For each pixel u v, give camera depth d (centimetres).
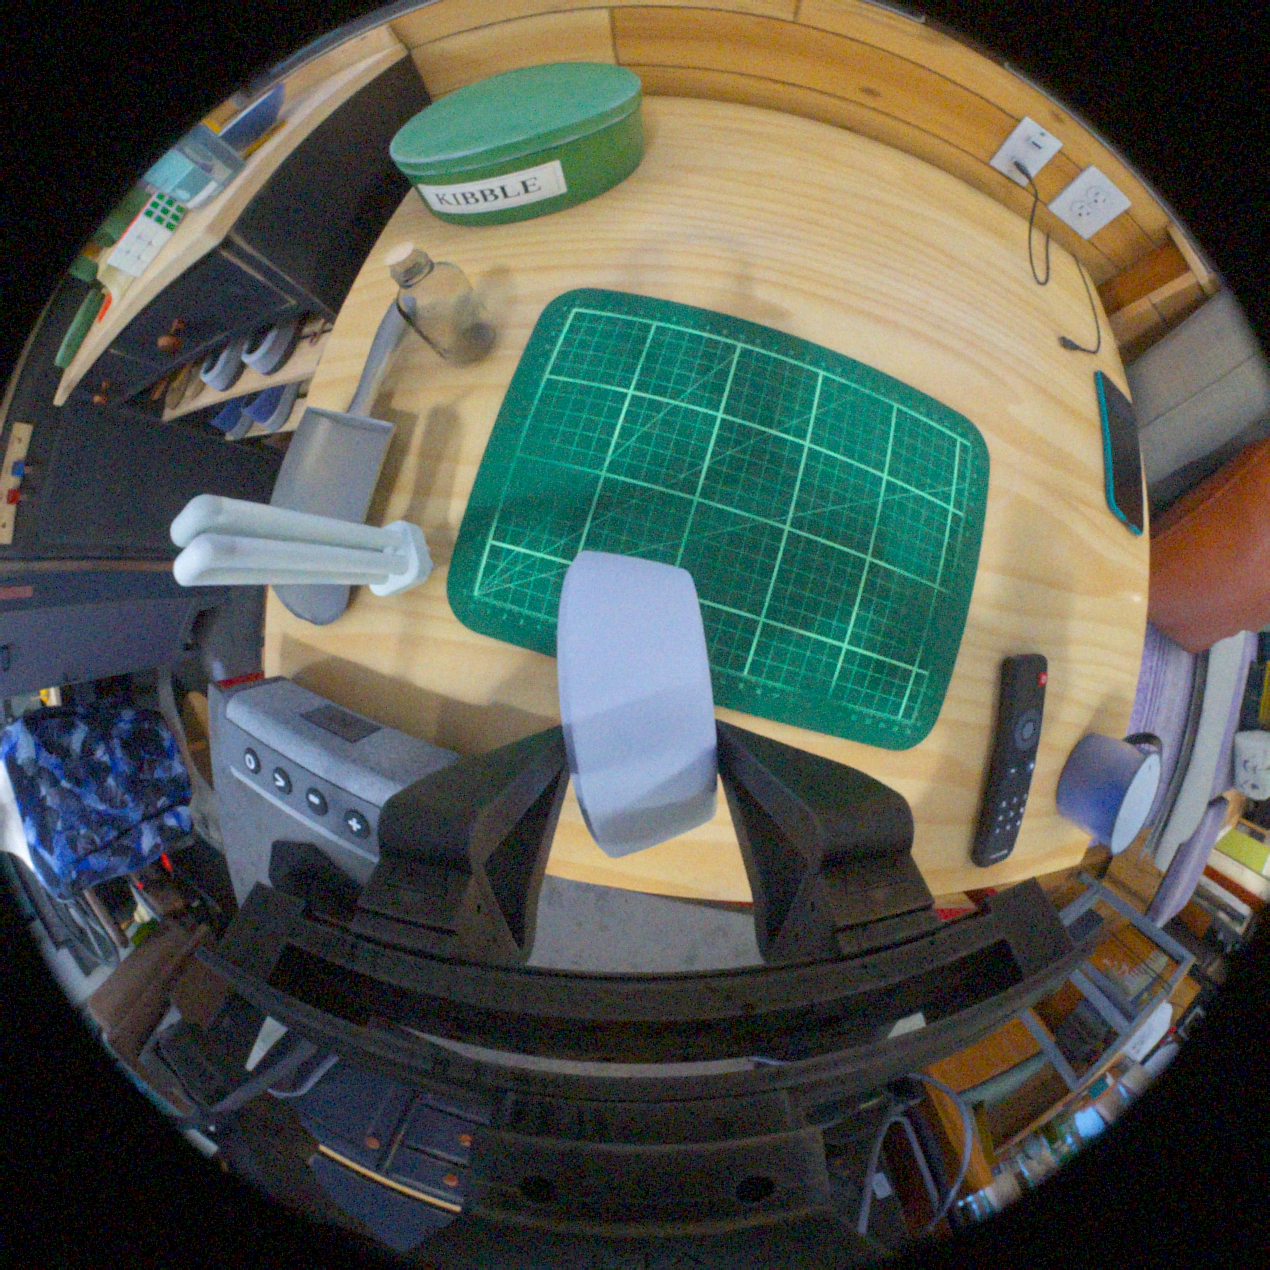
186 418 45.4
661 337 21.9
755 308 21.8
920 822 23.9
